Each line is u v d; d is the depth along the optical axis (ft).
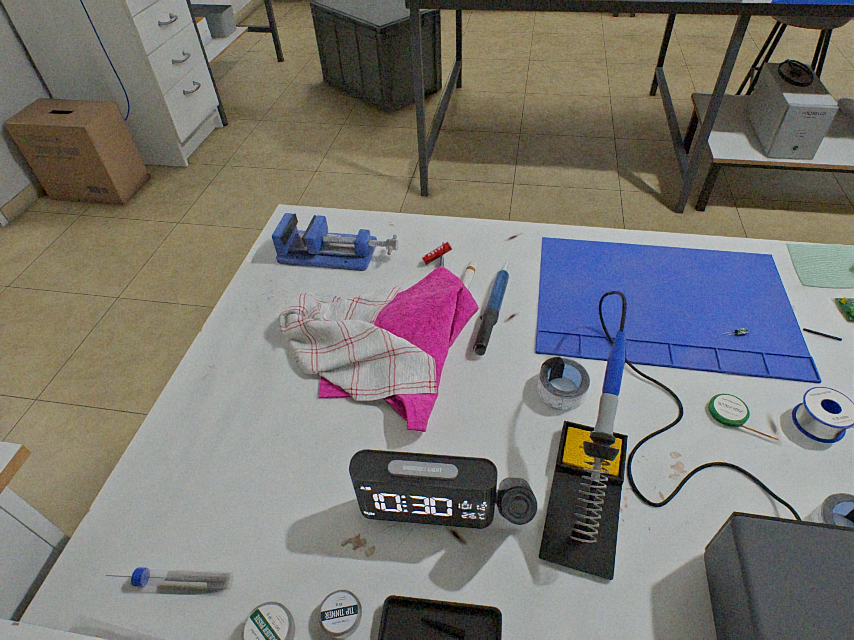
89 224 7.609
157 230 7.460
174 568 1.837
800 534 1.544
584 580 1.768
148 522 1.951
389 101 9.492
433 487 1.694
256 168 8.480
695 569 1.780
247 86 10.564
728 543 1.595
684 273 2.740
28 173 7.930
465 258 2.886
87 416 5.389
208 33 10.351
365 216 3.173
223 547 1.880
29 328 6.252
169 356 5.890
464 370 2.373
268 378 2.379
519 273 2.791
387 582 1.784
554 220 7.316
